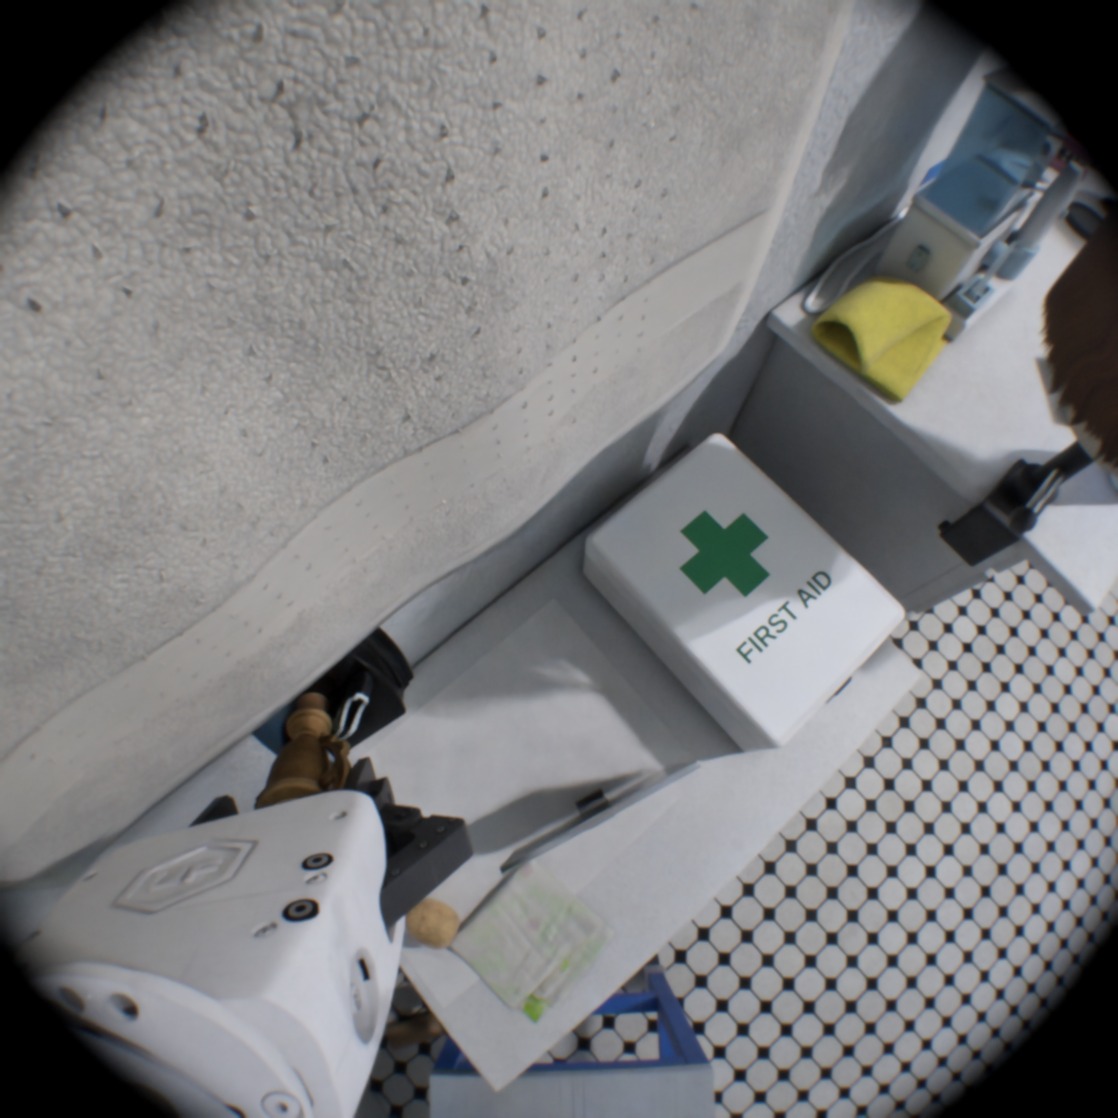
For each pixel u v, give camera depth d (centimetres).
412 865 17.4
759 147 17.8
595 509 65.4
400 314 13.0
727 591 54.2
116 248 8.2
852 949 103.3
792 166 19.9
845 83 33.5
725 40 13.2
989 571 61.8
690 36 12.5
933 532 61.4
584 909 53.5
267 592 17.4
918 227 48.5
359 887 14.6
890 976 101.1
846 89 34.1
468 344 15.1
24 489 9.3
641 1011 84.4
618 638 62.6
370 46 8.0
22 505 9.5
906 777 114.0
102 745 17.5
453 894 54.3
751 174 18.7
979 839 109.0
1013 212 46.4
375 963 13.9
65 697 14.6
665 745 58.7
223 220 9.1
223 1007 9.8
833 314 50.2
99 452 10.1
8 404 8.1
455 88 9.4
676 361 26.7
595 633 62.8
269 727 31.2
